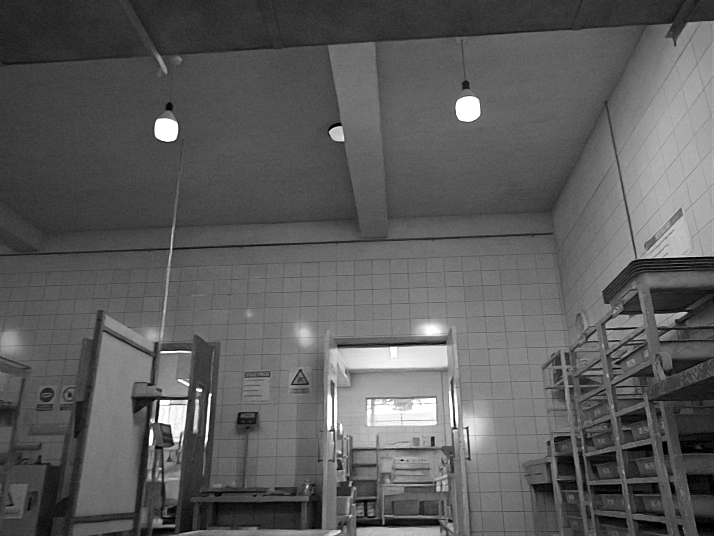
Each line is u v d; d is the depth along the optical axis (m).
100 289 6.708
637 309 3.377
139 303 6.608
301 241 6.728
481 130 5.119
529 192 6.190
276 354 6.273
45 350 6.495
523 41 4.110
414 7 2.207
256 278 6.606
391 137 5.208
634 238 4.304
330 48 3.820
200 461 5.809
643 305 2.910
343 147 5.352
